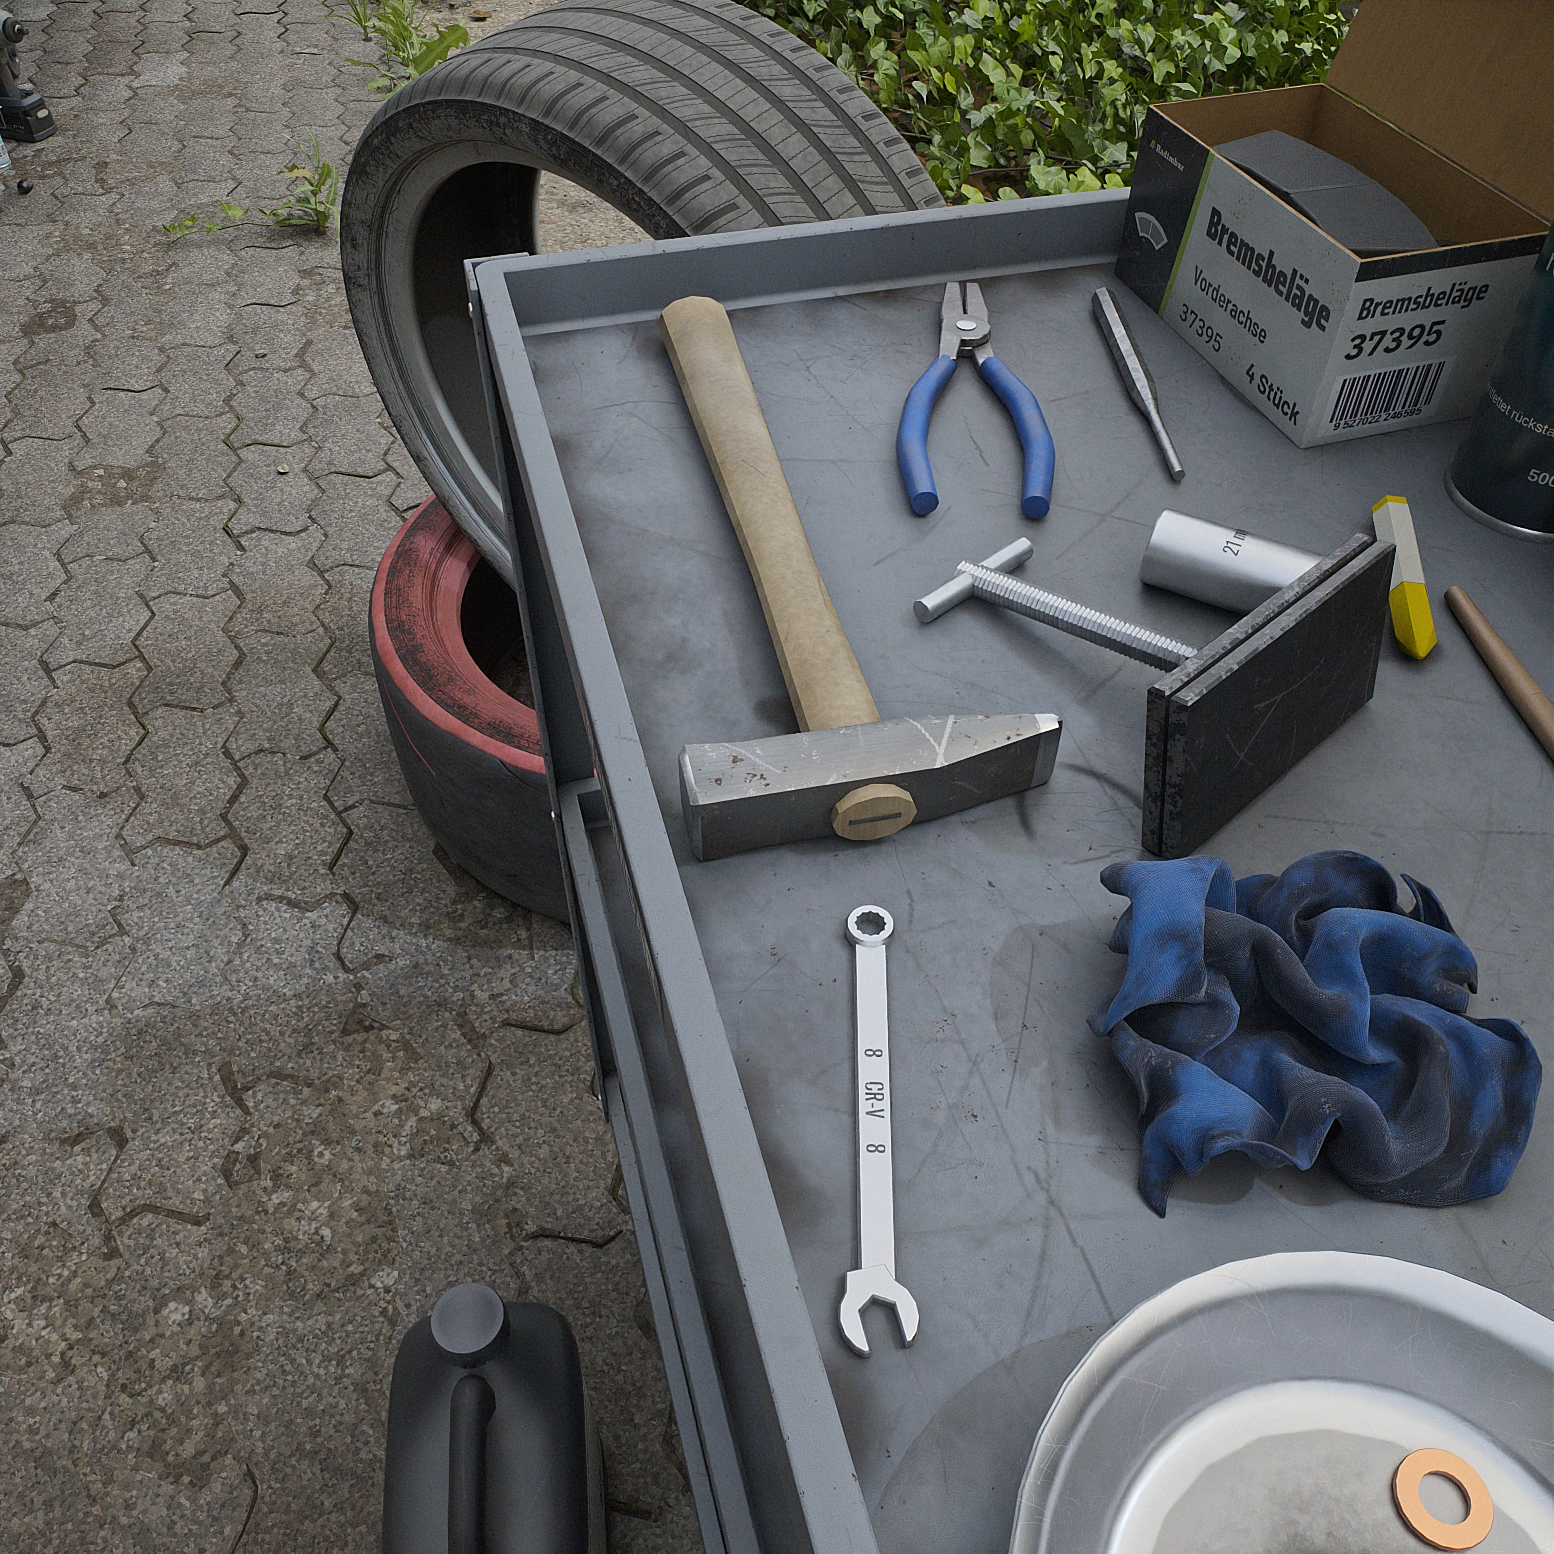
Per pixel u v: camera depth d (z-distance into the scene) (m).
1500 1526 0.280
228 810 1.540
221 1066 1.311
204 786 1.563
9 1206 1.209
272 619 1.767
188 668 1.700
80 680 1.685
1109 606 0.501
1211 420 0.588
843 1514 0.263
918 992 0.384
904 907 0.405
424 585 1.445
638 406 0.594
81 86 3.052
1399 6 0.599
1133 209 0.651
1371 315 0.534
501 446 0.661
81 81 3.070
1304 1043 0.369
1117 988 0.385
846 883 0.411
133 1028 1.338
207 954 1.400
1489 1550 0.277
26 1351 1.121
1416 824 0.428
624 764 0.402
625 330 0.639
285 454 2.027
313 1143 1.255
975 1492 0.294
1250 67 3.461
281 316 2.316
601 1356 1.123
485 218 1.425
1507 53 0.552
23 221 2.573
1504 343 0.512
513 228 1.462
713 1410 0.606
